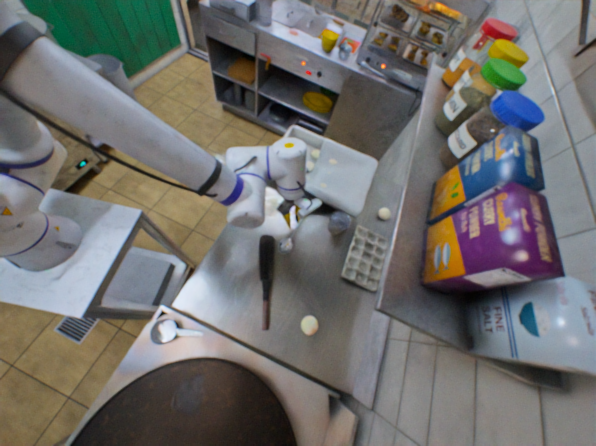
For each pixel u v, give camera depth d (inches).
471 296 13.03
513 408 12.49
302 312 30.75
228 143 85.59
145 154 14.27
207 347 29.55
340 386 27.68
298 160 22.91
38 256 25.42
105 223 30.97
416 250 14.33
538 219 9.10
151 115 14.11
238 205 20.61
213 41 71.90
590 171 14.18
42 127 22.73
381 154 77.51
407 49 60.44
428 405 17.68
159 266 52.99
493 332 11.17
